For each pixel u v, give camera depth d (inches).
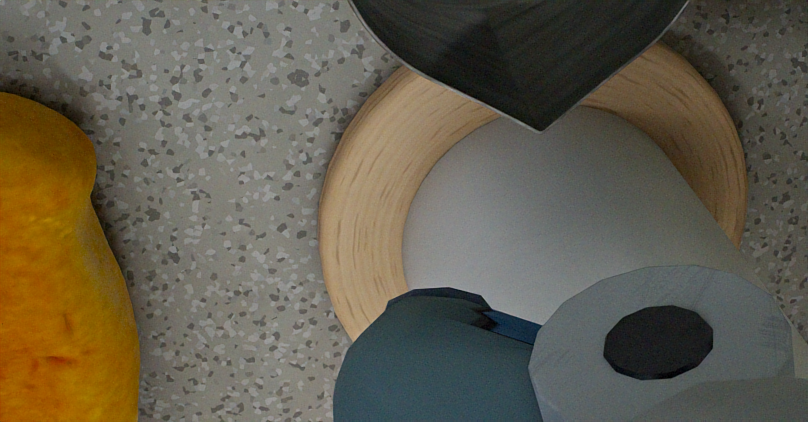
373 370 5.18
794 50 16.73
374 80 15.72
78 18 14.47
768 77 16.87
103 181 15.64
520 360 4.95
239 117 15.59
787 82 16.97
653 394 4.59
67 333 14.25
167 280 16.58
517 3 13.51
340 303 16.62
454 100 15.41
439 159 15.80
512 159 14.75
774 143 17.45
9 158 13.36
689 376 4.63
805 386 2.75
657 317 4.88
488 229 14.04
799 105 17.21
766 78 16.87
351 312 16.71
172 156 15.67
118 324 15.03
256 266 16.76
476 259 13.88
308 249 16.80
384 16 11.91
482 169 14.91
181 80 15.17
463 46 12.63
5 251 13.55
